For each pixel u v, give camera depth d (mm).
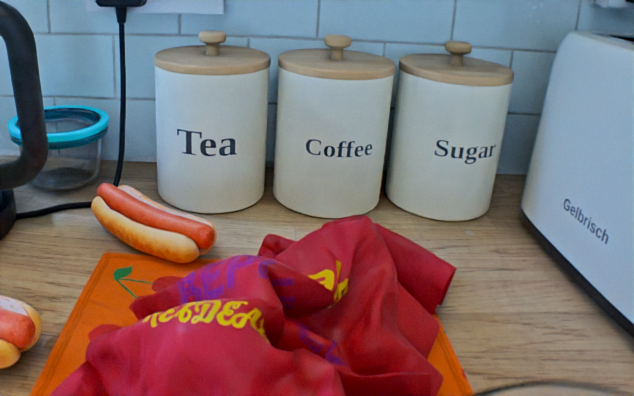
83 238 462
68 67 608
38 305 369
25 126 417
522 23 553
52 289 389
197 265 425
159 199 539
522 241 456
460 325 350
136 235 423
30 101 412
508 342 330
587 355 314
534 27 554
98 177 588
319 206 500
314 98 472
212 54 510
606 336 330
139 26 588
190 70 467
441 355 321
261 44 584
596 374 297
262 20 576
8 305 321
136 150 634
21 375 303
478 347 328
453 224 490
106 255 435
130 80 608
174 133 496
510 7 549
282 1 568
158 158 531
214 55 510
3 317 295
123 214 456
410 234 474
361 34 573
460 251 444
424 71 470
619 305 331
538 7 546
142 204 449
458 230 479
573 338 330
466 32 562
